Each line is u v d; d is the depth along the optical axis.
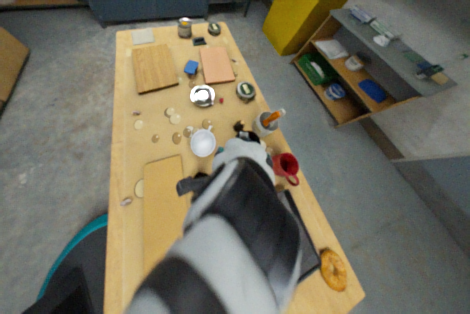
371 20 1.511
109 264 0.457
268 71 2.145
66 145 1.315
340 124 1.720
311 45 2.021
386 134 1.660
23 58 1.589
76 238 0.884
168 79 0.821
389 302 1.080
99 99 1.577
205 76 0.864
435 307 1.099
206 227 0.090
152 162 0.617
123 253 0.473
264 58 2.280
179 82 0.844
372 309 1.049
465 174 1.229
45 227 1.039
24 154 1.239
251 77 0.941
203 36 1.086
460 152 1.233
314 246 0.518
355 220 1.320
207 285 0.068
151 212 0.522
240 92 0.815
